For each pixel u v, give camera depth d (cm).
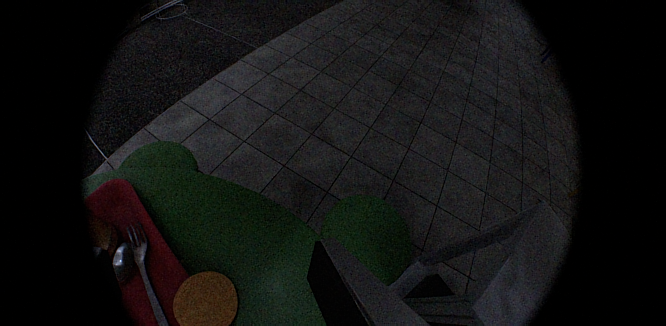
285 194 119.5
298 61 182.0
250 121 141.6
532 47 324.1
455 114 178.0
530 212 47.8
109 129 122.3
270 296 30.9
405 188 133.1
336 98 165.0
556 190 154.2
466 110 183.8
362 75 184.8
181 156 72.8
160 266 29.7
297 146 137.0
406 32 243.4
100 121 124.0
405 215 123.8
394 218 73.1
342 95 167.8
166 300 27.5
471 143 163.1
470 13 335.1
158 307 26.2
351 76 181.8
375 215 72.7
